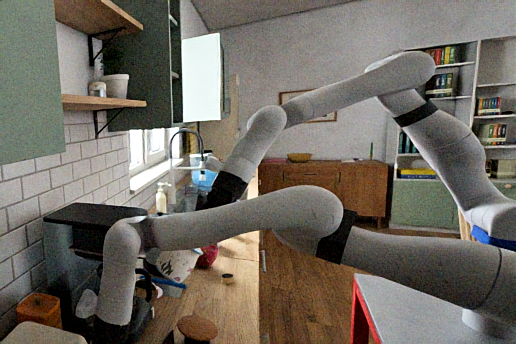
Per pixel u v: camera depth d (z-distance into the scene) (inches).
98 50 53.88
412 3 134.19
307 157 151.43
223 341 31.31
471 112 122.24
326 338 77.56
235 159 30.14
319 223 18.47
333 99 28.77
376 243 18.60
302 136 161.55
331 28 148.97
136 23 47.20
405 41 137.08
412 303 34.16
